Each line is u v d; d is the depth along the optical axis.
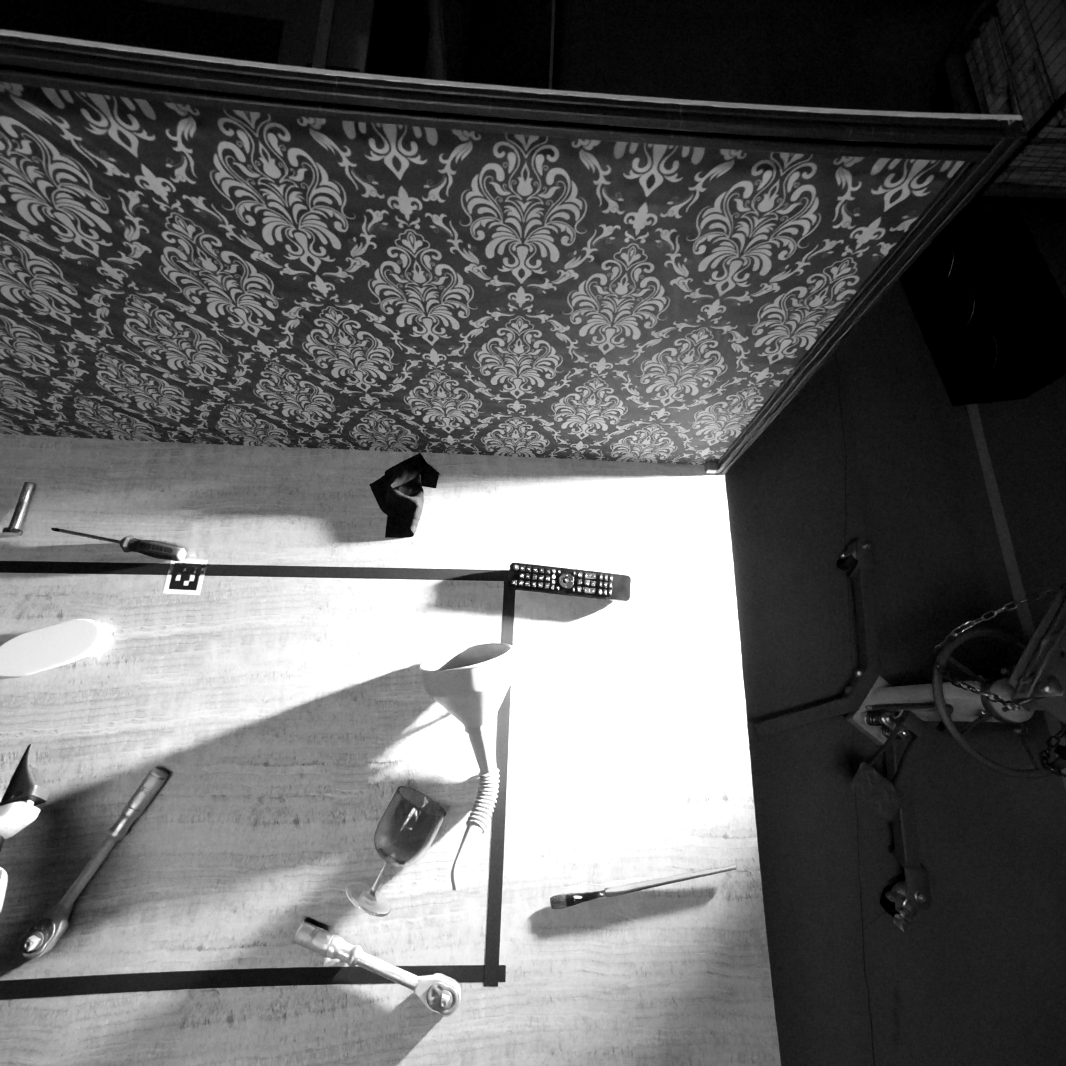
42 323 0.712
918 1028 1.495
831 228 0.549
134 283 0.640
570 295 0.644
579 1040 0.771
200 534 0.963
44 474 0.980
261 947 0.783
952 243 2.057
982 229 2.075
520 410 0.888
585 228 0.555
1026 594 1.901
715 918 0.826
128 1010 0.755
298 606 0.934
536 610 0.956
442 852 0.832
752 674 1.761
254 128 0.468
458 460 1.035
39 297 0.668
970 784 1.695
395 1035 0.761
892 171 0.494
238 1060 0.744
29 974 0.762
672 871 0.842
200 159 0.496
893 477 2.014
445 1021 0.769
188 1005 0.759
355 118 0.439
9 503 0.960
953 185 0.499
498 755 0.880
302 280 0.629
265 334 0.720
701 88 2.601
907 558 1.917
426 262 0.601
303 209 0.540
